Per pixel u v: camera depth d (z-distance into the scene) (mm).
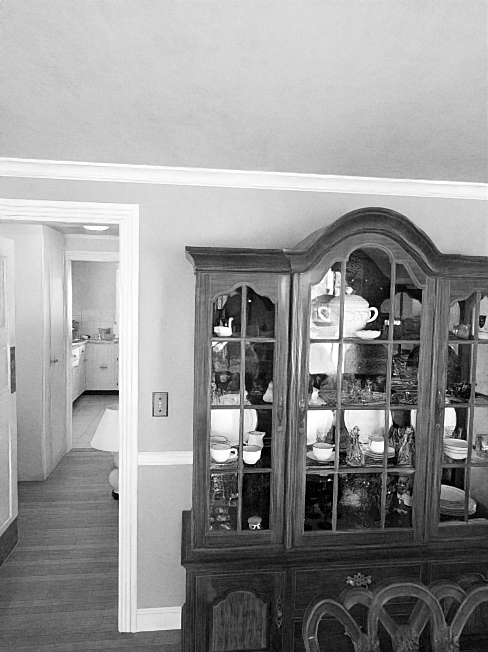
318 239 1823
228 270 1853
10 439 2980
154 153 1959
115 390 7772
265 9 957
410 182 2304
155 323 2270
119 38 1078
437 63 1162
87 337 7836
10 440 2980
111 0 939
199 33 1051
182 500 2349
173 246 2254
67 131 1713
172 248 2254
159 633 2346
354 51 1113
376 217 1865
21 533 3284
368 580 1961
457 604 1160
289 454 1917
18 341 4094
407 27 1010
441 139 1713
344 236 1869
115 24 1022
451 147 1801
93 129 1686
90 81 1302
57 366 4578
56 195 2174
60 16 997
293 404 1906
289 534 1944
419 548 2012
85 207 2177
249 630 1933
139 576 2351
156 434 2309
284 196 2300
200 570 1899
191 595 1893
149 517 2335
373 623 1121
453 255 1889
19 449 4161
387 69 1198
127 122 1609
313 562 1955
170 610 2369
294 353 1891
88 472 4419
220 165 2120
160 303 2266
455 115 1487
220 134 1710
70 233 4720
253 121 1575
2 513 2882
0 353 2819
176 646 2262
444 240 2415
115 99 1420
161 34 1058
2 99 1438
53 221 2193
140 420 2295
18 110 1523
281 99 1394
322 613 1088
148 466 2316
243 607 1922
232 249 1811
